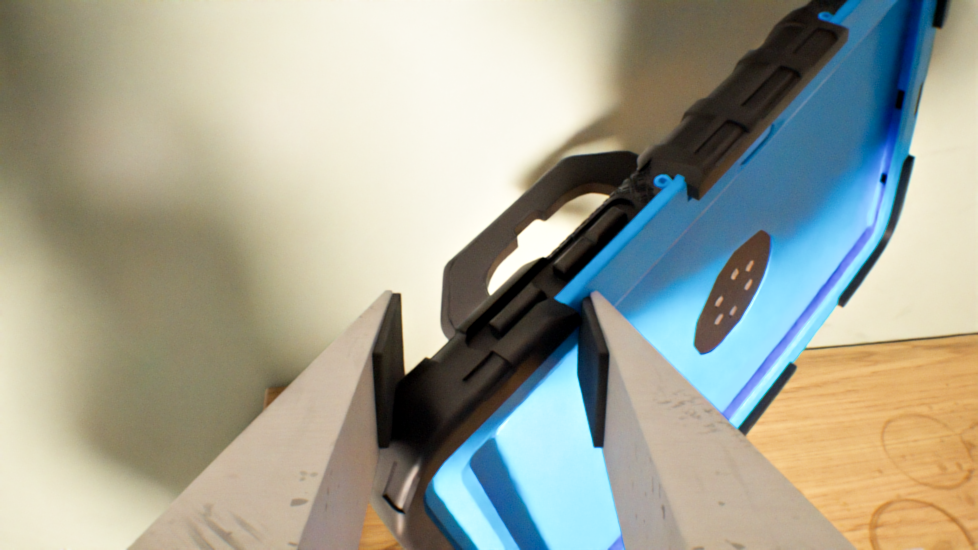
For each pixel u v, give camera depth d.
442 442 0.145
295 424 0.109
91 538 0.658
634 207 0.176
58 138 0.423
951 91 0.480
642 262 0.177
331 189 0.470
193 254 0.485
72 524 0.642
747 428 0.322
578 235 0.175
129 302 0.502
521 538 0.227
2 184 0.435
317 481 0.095
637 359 0.132
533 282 0.169
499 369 0.152
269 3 0.395
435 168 0.470
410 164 0.466
